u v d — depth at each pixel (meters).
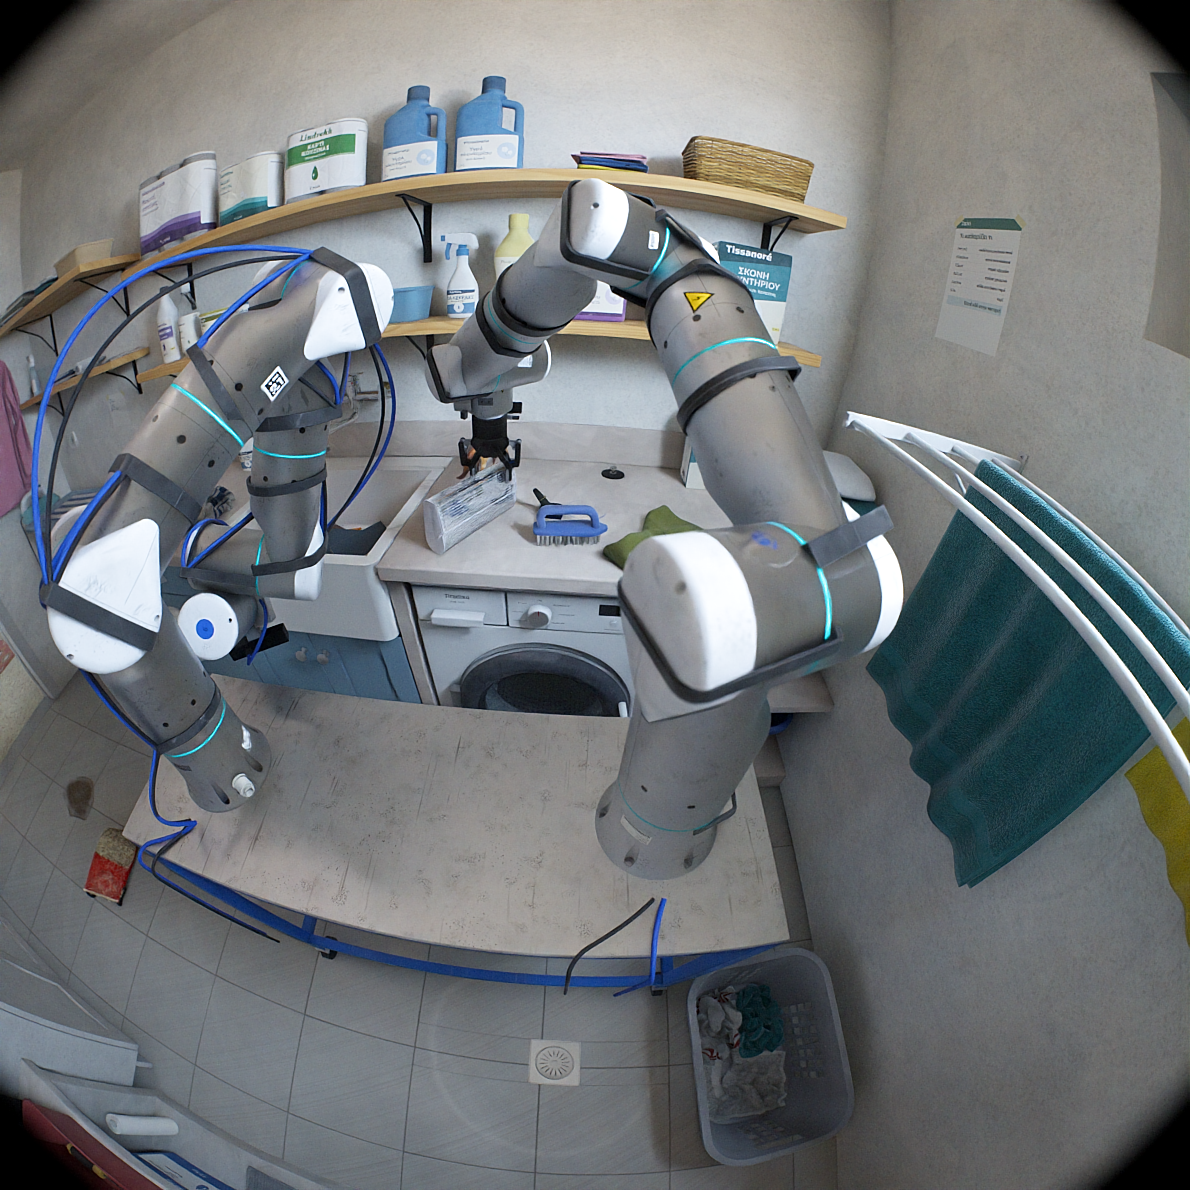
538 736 0.636
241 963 0.783
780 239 0.939
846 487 0.965
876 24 0.425
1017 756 0.386
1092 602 0.306
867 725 1.015
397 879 0.445
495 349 0.543
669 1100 0.670
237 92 0.526
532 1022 0.844
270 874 0.410
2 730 0.966
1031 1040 0.247
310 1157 0.369
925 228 0.681
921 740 0.596
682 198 0.801
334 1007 0.772
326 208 0.739
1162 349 0.226
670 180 0.714
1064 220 0.314
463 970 0.806
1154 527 0.298
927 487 0.837
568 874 0.477
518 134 0.698
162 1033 0.482
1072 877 0.340
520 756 0.607
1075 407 0.420
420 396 1.244
